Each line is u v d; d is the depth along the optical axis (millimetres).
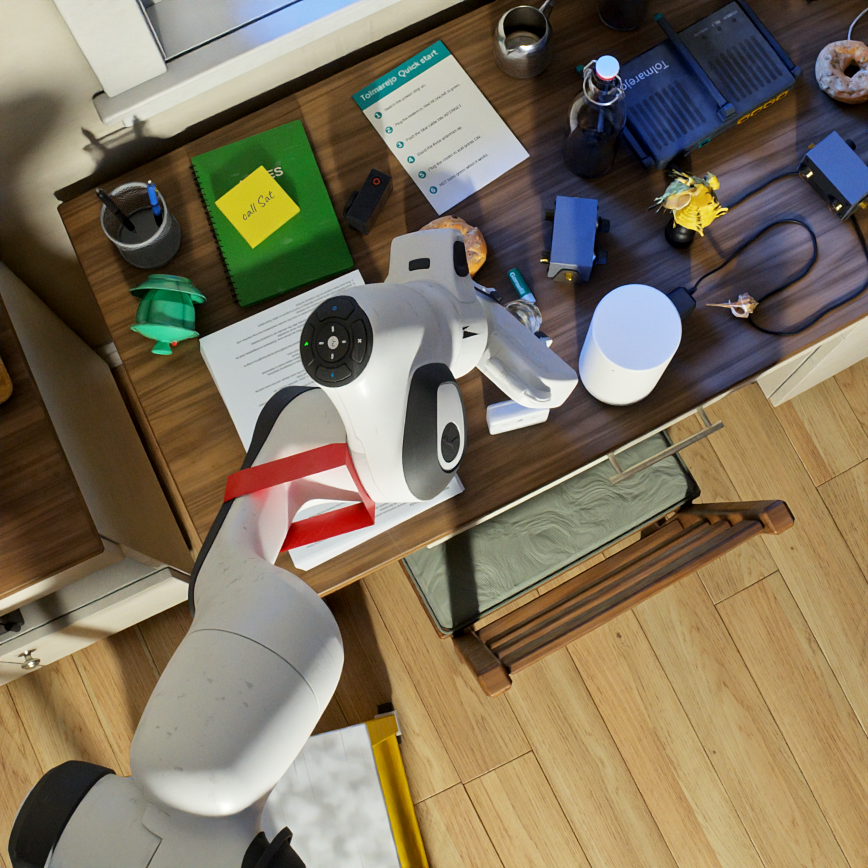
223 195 1775
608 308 1513
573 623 1517
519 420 1634
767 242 1722
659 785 2202
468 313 1188
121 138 1767
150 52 1577
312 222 1756
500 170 1773
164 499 2330
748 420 2395
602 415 1665
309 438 1135
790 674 2247
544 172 1771
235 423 1658
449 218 1735
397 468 1094
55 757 2276
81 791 903
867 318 1779
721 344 1684
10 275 1886
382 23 1818
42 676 2323
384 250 1750
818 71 1771
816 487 2348
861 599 2279
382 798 1503
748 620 2283
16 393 1666
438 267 1203
